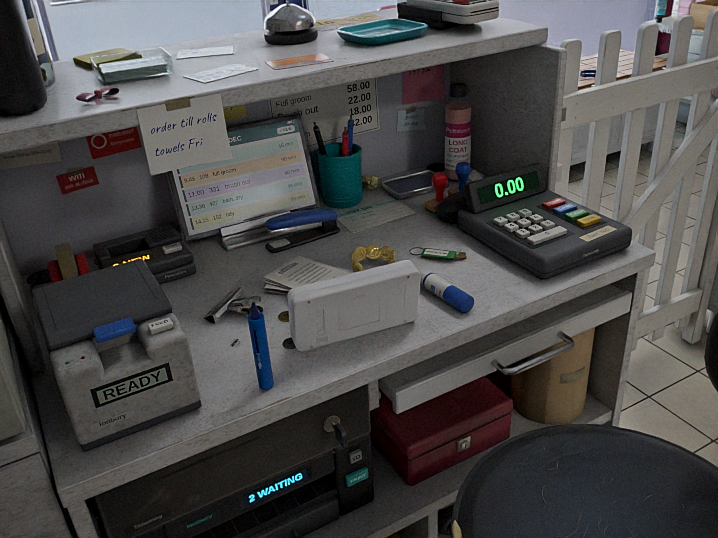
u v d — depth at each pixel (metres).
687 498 0.763
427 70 1.280
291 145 1.142
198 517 0.870
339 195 1.201
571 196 3.107
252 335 0.756
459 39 1.041
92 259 1.099
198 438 0.739
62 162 1.027
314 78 0.922
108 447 0.729
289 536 0.965
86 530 0.730
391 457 1.085
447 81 1.314
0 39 0.763
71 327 0.716
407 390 0.884
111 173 1.069
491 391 1.116
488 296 0.944
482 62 1.218
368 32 1.102
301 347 0.850
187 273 1.025
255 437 0.789
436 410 1.084
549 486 0.788
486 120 1.256
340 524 1.006
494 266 1.013
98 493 0.704
